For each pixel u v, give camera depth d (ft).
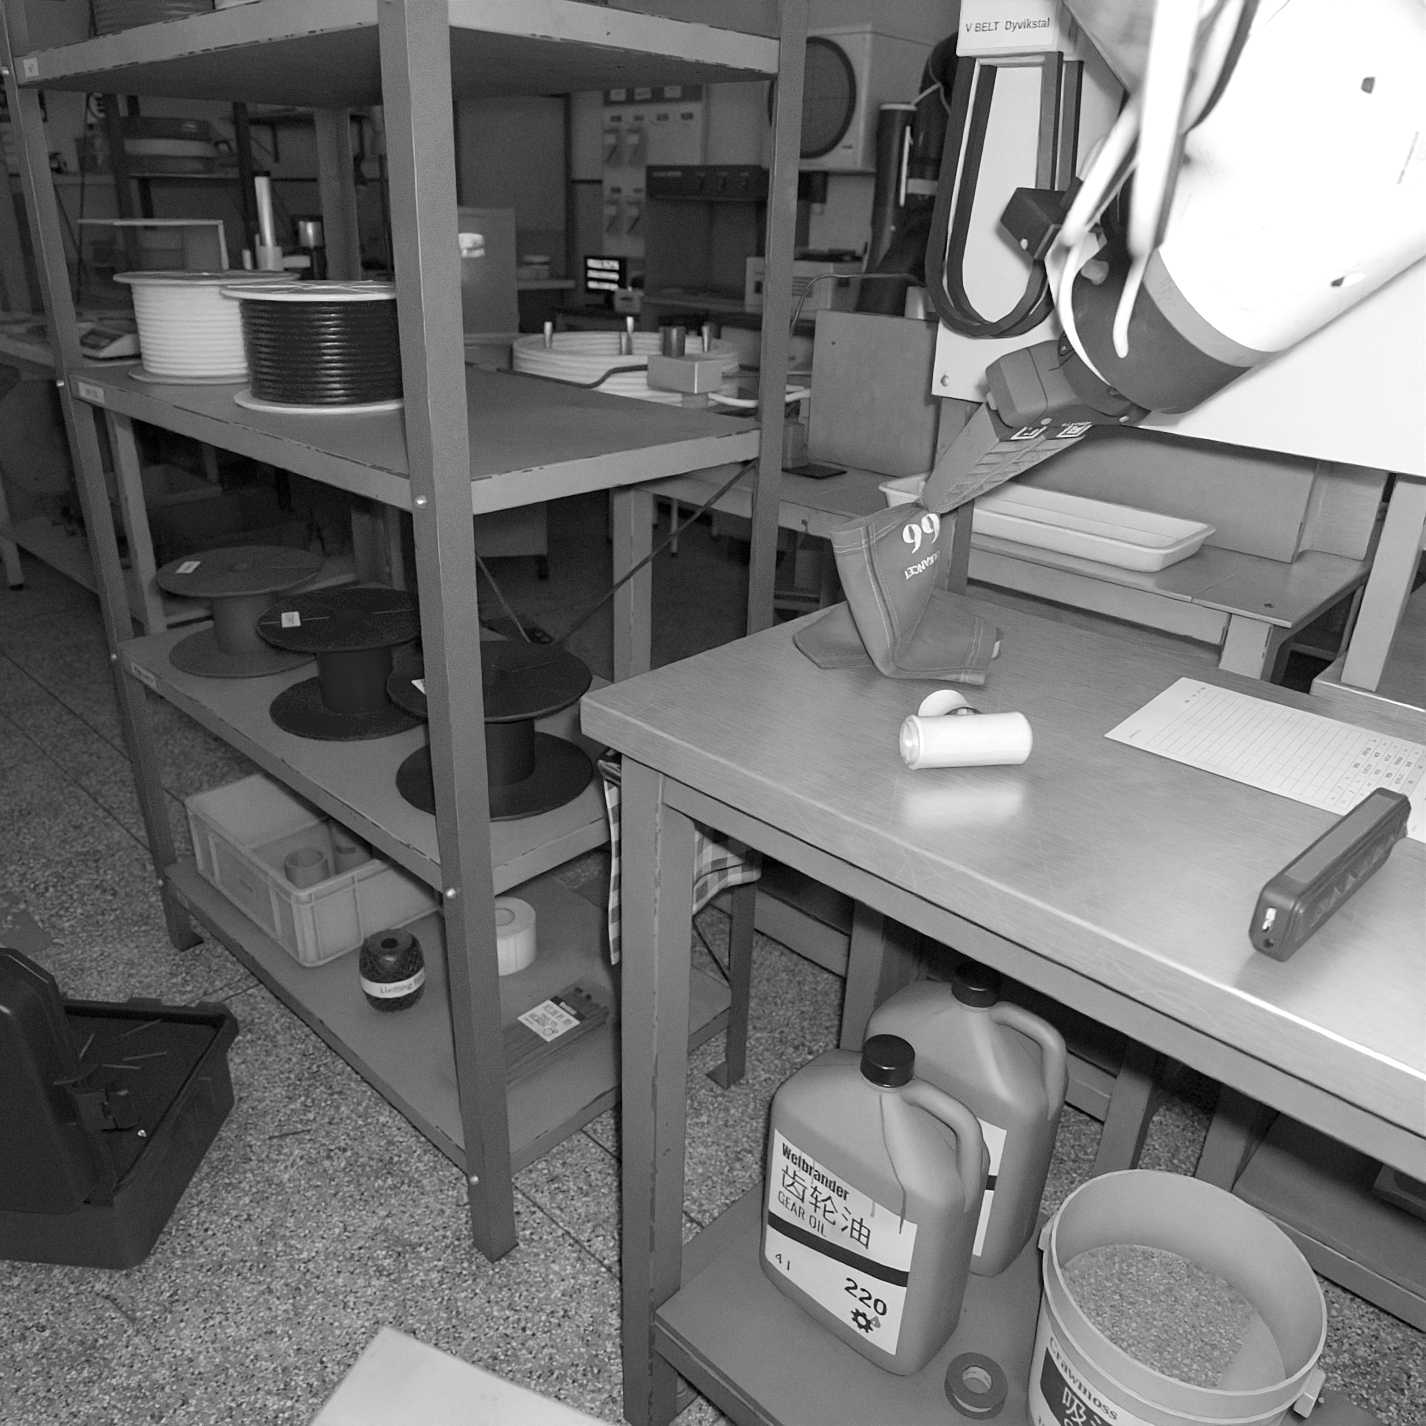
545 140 14.638
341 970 5.009
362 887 5.065
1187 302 1.734
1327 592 3.442
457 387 2.881
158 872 5.671
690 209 13.338
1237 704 2.603
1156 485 3.949
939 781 2.208
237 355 4.396
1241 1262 2.938
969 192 2.682
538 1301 4.032
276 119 18.914
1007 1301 3.353
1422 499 2.835
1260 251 1.614
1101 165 1.143
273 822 5.905
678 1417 3.651
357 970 5.014
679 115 13.502
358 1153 4.633
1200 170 1.655
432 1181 4.515
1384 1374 3.831
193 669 4.870
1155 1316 2.868
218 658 4.981
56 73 3.857
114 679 8.998
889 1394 3.072
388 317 3.878
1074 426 2.235
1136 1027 1.850
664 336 4.736
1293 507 3.655
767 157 10.990
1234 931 1.770
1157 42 0.683
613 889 3.242
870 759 2.287
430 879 3.610
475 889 3.495
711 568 12.228
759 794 2.218
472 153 13.928
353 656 4.399
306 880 5.236
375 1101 4.907
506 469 3.127
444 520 2.982
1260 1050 1.632
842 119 10.298
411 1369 1.387
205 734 8.145
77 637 9.811
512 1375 3.765
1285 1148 4.028
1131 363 1.872
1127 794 2.183
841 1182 2.999
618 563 5.208
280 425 3.628
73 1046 3.507
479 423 3.748
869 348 4.599
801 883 5.407
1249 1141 3.814
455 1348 3.848
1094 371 1.968
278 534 9.350
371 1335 3.879
